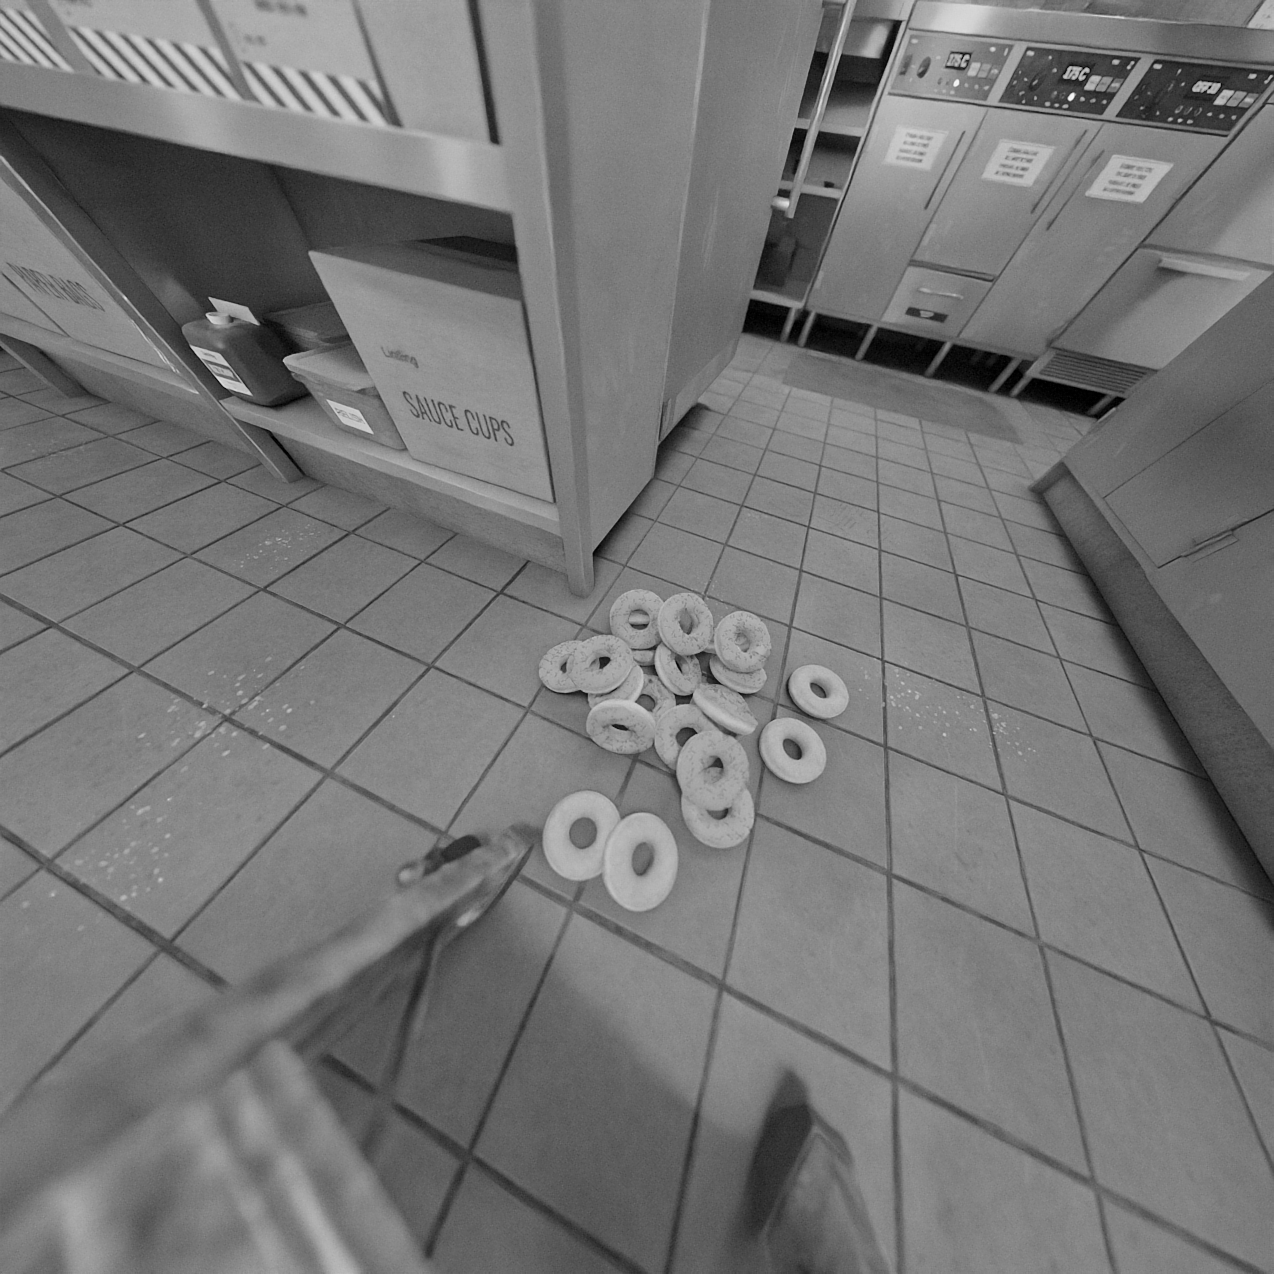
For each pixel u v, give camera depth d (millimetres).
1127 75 1063
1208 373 745
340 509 737
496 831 424
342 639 556
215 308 587
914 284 1533
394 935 199
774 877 425
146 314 527
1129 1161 322
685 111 370
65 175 440
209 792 417
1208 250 1222
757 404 1332
